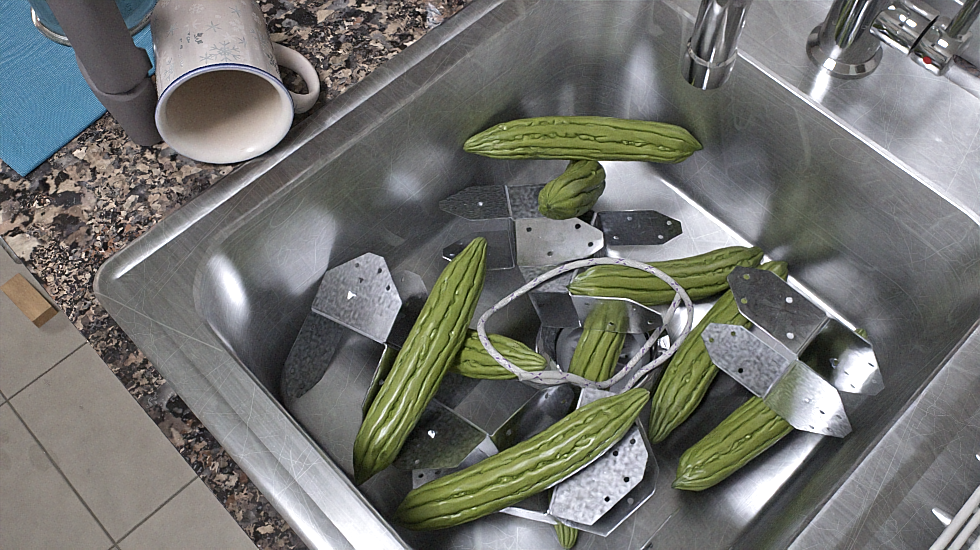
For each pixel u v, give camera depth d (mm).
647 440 650
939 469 522
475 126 726
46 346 1536
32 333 1547
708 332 706
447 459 614
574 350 759
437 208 763
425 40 667
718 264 731
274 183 609
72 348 1534
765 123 687
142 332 555
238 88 641
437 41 667
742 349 698
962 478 520
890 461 518
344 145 625
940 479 519
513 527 670
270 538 500
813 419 640
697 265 724
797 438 703
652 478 637
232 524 1394
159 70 574
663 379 705
